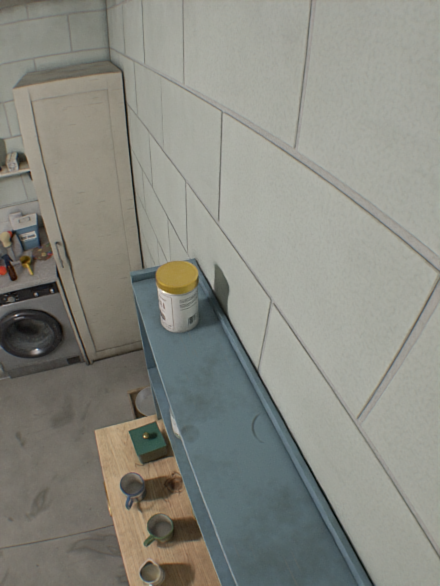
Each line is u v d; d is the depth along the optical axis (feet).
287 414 1.873
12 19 4.904
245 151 1.655
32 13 4.975
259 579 1.349
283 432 1.864
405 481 1.014
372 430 1.161
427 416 0.894
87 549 5.405
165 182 3.532
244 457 1.820
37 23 5.128
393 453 1.062
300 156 1.252
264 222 1.650
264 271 1.775
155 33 2.676
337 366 1.316
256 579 1.349
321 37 0.933
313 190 1.218
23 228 6.727
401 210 0.855
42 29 5.235
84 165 5.462
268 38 1.202
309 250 1.339
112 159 5.573
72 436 7.121
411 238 0.856
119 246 6.702
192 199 2.729
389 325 0.997
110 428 4.290
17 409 7.501
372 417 1.151
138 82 3.833
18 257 6.792
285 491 1.674
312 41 0.977
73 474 6.486
